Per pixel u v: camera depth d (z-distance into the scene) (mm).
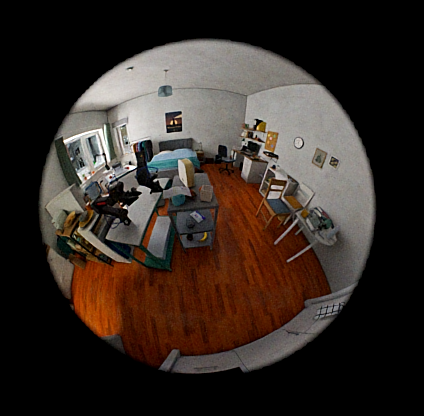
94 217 618
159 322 585
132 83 682
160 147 3078
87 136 1091
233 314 722
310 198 1264
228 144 3535
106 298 566
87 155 1380
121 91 769
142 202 820
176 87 1607
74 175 916
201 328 595
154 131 2657
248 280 1035
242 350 265
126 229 596
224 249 1383
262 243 1433
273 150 2050
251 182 2811
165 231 1286
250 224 1721
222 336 507
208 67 719
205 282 1038
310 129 845
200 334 531
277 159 2014
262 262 1202
